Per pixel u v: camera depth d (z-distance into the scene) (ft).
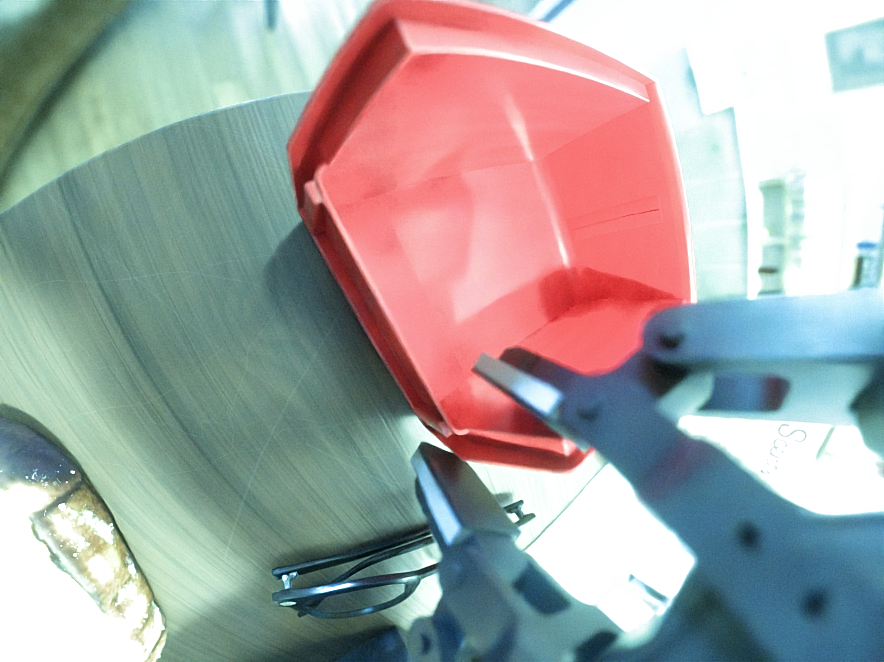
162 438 0.196
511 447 0.272
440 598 0.179
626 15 1.631
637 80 0.174
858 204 2.304
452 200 0.317
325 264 0.263
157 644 0.169
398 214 0.285
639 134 0.236
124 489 0.172
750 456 0.445
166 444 0.200
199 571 0.237
